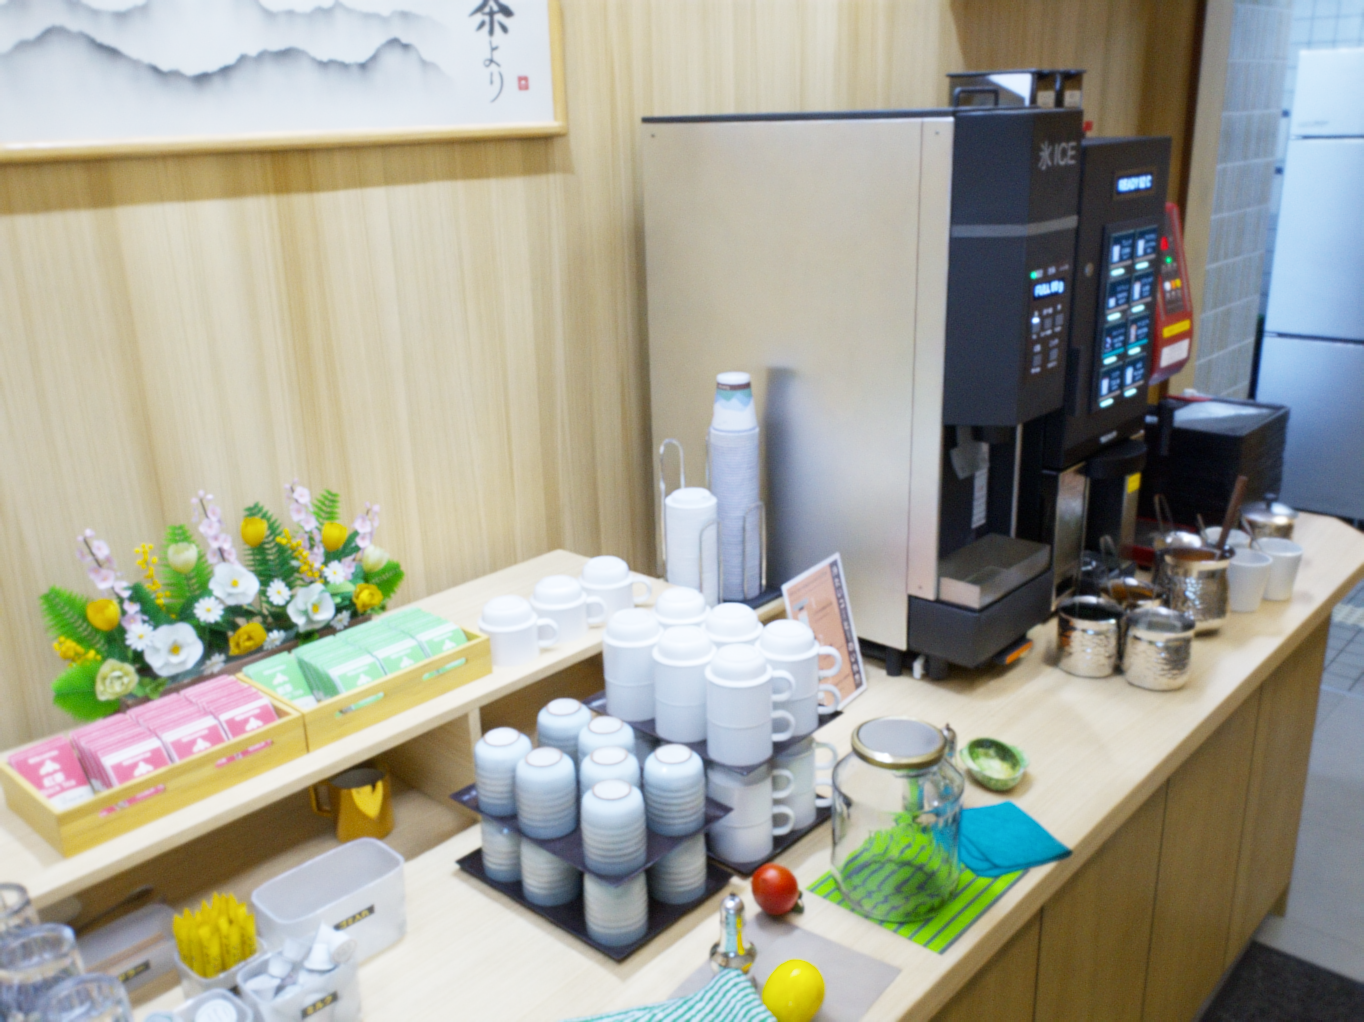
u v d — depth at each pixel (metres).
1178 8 3.645
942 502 2.023
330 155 1.757
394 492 1.954
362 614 1.773
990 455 2.117
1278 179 5.429
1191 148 3.707
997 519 2.142
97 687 1.474
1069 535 2.230
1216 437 2.537
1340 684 3.819
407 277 1.894
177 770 1.365
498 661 1.711
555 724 1.571
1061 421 2.124
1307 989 2.523
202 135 1.595
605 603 1.820
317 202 1.756
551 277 2.111
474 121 1.912
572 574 2.046
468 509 2.074
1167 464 2.618
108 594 1.641
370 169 1.809
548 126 2.009
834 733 1.893
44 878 1.262
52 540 1.572
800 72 2.499
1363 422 4.834
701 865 1.496
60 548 1.582
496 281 2.024
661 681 1.577
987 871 1.537
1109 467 2.221
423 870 1.581
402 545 1.986
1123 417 2.304
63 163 1.495
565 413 2.197
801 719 1.592
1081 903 1.741
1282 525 2.460
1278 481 2.747
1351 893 2.827
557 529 2.239
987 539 2.144
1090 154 1.991
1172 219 2.418
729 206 2.040
